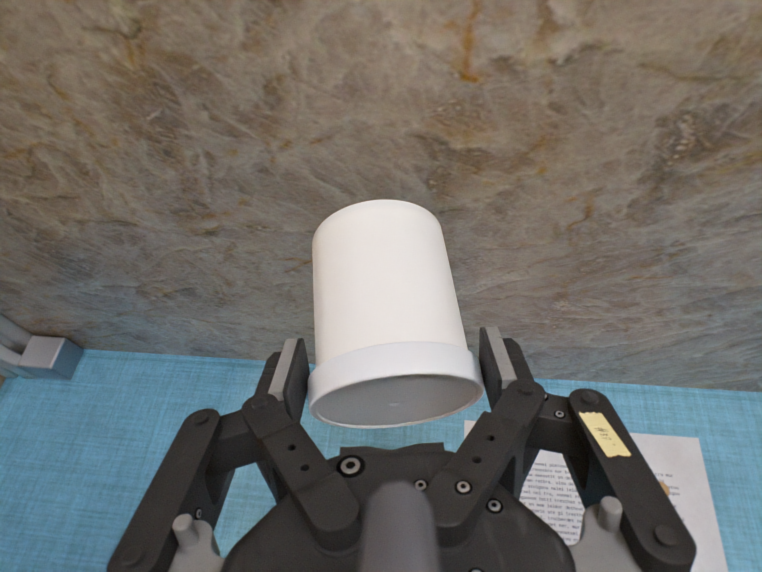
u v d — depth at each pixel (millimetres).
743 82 200
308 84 223
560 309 371
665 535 111
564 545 115
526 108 222
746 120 215
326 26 198
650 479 126
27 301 461
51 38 216
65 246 368
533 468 448
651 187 255
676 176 247
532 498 435
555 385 485
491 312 386
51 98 246
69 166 289
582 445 156
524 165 251
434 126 236
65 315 480
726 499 421
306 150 258
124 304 444
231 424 165
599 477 134
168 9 199
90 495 472
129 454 490
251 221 316
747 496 420
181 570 123
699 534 409
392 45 202
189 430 157
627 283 332
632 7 180
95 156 279
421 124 235
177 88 232
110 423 508
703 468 434
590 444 139
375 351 179
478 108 224
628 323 378
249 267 366
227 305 424
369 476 136
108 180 296
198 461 145
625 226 283
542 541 115
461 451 133
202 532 132
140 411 512
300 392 193
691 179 247
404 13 190
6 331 501
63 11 205
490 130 234
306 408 497
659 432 454
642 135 228
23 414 523
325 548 116
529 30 191
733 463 435
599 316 374
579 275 330
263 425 156
